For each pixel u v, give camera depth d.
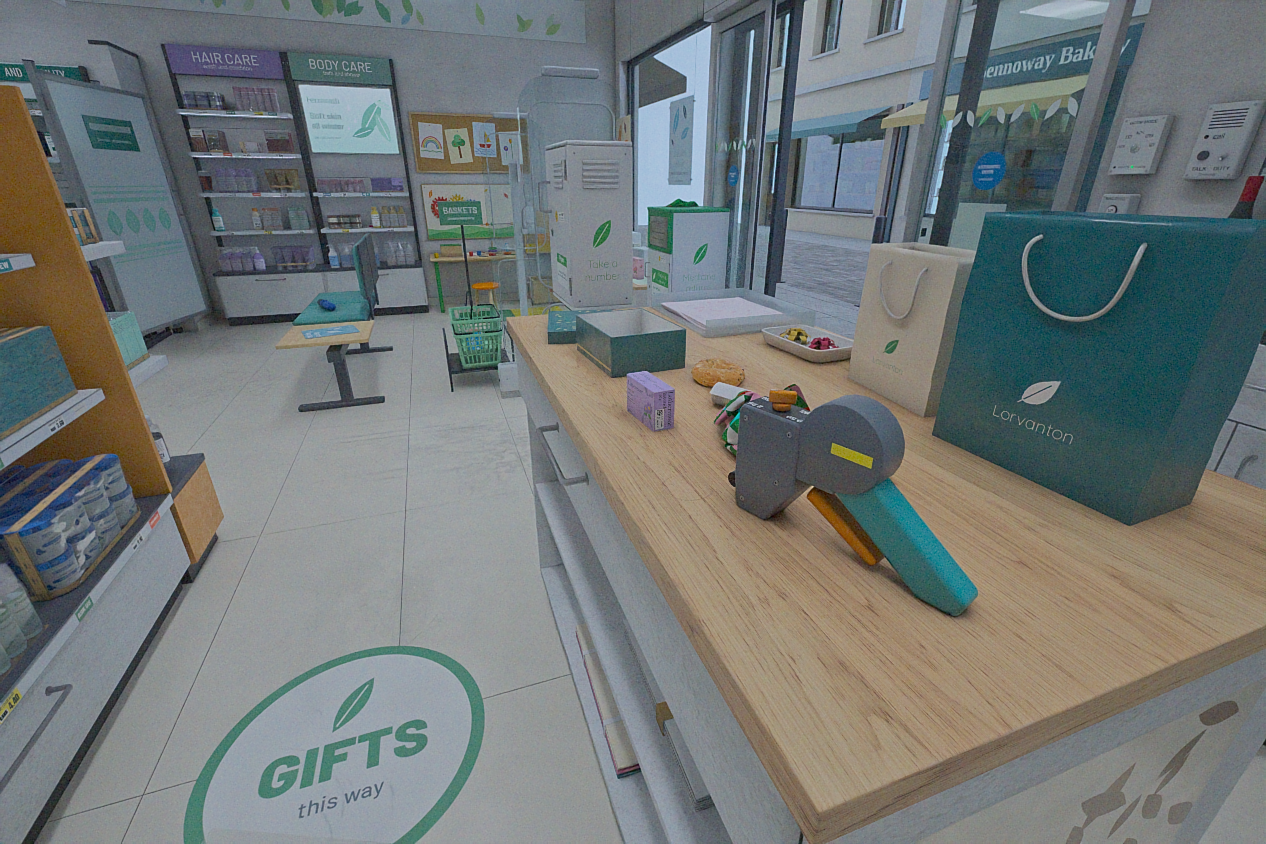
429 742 1.291
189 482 1.808
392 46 4.944
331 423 2.991
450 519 2.143
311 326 3.246
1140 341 0.534
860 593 0.472
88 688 1.235
